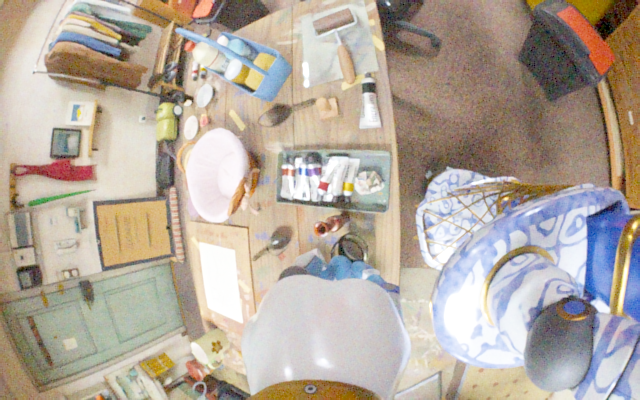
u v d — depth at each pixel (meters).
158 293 1.909
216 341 0.675
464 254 0.330
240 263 0.643
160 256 1.906
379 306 0.089
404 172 1.159
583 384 0.058
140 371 1.334
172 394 1.556
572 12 0.316
